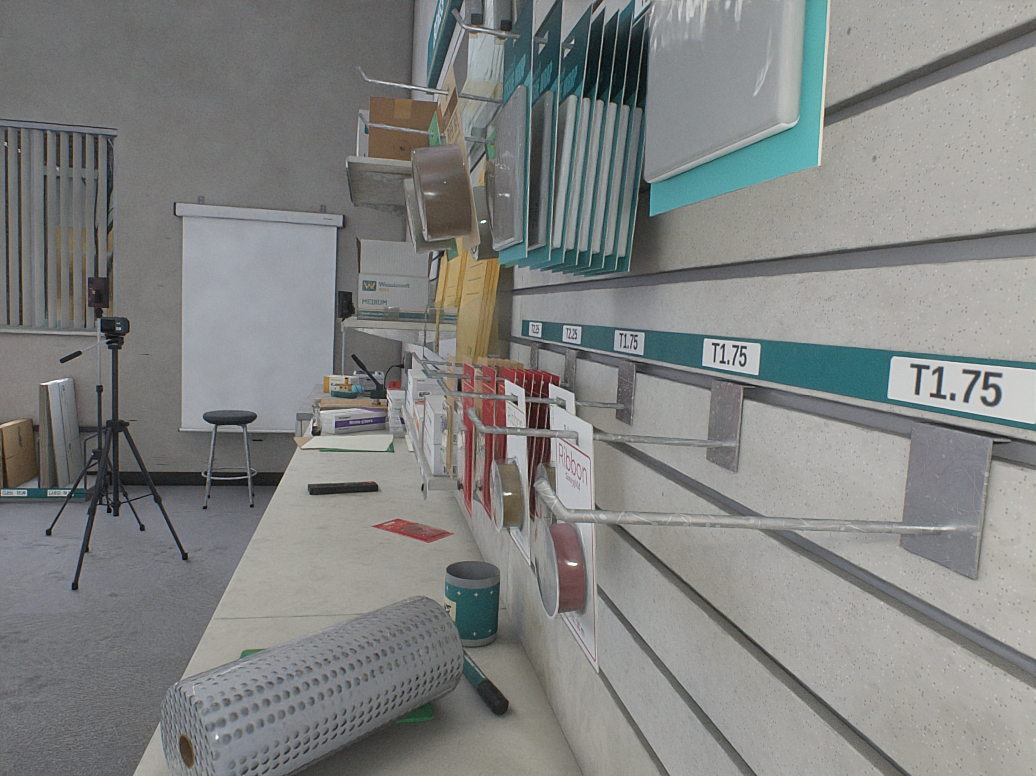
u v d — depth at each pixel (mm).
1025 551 251
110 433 3378
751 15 213
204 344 4932
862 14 345
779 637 400
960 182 284
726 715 454
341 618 1085
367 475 2020
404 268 2208
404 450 2406
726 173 243
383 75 5064
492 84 1150
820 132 192
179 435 5034
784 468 400
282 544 1404
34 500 4469
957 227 285
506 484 607
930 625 297
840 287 357
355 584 1222
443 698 875
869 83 339
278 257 4973
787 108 198
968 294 279
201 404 4970
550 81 571
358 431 2724
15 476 4522
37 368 4796
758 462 427
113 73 4703
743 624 438
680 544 528
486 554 1347
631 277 674
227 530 4135
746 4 216
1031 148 253
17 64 4579
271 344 5025
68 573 3365
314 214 4974
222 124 4878
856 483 341
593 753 707
